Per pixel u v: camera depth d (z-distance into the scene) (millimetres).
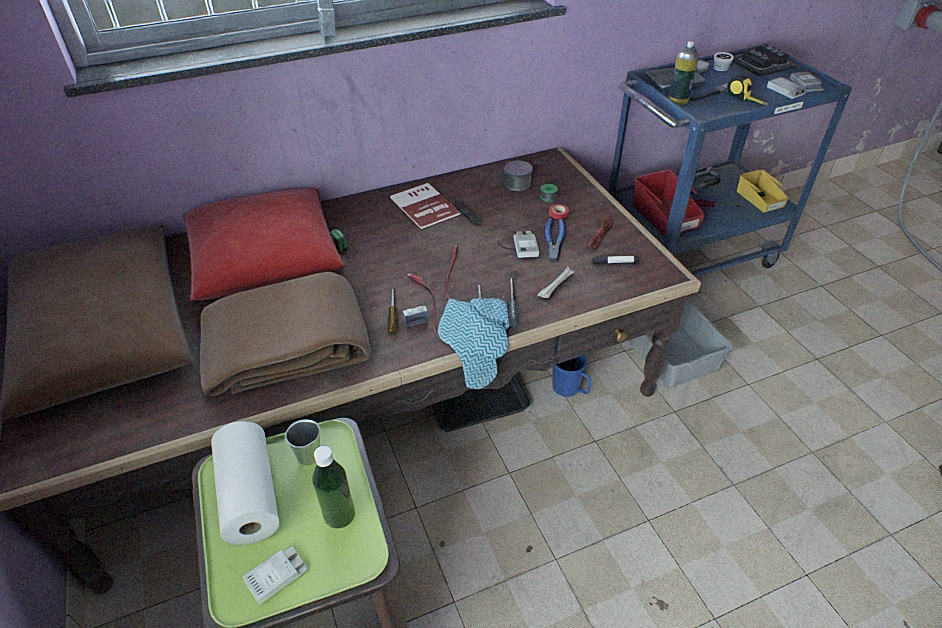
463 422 2219
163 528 1955
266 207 1989
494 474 2079
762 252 2644
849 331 2519
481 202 2238
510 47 2171
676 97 2152
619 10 2241
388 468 2097
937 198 3147
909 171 2945
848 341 2481
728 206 2591
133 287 1729
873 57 2867
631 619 1758
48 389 1542
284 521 1394
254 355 1622
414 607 1784
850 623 1748
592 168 2645
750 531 1935
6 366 1586
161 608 1788
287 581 1286
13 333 1636
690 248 2437
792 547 1899
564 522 1959
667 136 2692
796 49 2664
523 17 2095
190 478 1660
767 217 2513
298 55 1902
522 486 2047
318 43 1933
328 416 1713
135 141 1903
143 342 1620
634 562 1870
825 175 3253
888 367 2387
